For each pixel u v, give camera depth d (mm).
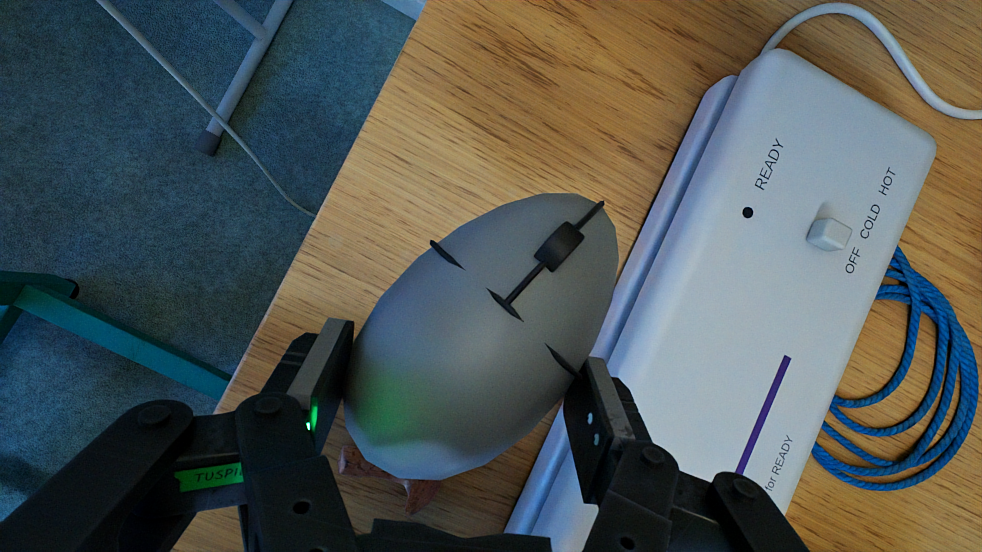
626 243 317
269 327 285
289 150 987
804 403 259
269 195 980
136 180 945
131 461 87
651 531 88
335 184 291
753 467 254
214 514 279
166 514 100
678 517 109
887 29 342
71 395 924
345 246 292
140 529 98
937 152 352
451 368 127
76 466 85
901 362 344
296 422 102
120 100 943
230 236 968
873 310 343
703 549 110
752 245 256
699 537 109
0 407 907
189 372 825
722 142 264
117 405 934
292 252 984
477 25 305
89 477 83
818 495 335
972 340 354
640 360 248
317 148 995
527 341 130
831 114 264
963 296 354
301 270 288
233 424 105
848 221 264
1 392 907
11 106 917
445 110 302
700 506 110
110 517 79
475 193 303
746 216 255
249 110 977
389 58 1018
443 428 126
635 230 319
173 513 100
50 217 923
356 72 1008
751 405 254
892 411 344
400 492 294
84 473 84
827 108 263
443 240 148
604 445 120
